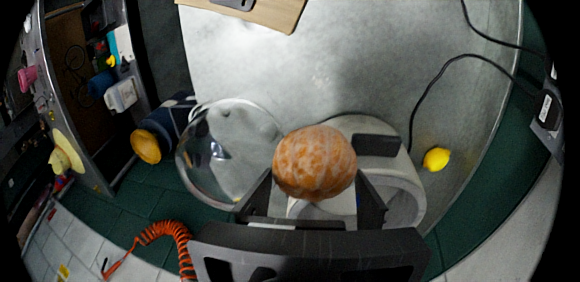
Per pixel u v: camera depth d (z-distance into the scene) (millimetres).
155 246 740
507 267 120
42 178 1112
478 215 248
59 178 907
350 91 333
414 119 339
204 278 73
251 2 244
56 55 706
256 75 342
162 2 980
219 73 347
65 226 701
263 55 318
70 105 964
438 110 315
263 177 145
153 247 734
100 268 542
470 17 189
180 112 1128
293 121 388
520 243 112
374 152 243
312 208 402
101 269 539
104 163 1235
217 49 319
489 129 230
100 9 808
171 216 889
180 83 1363
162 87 1402
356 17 255
